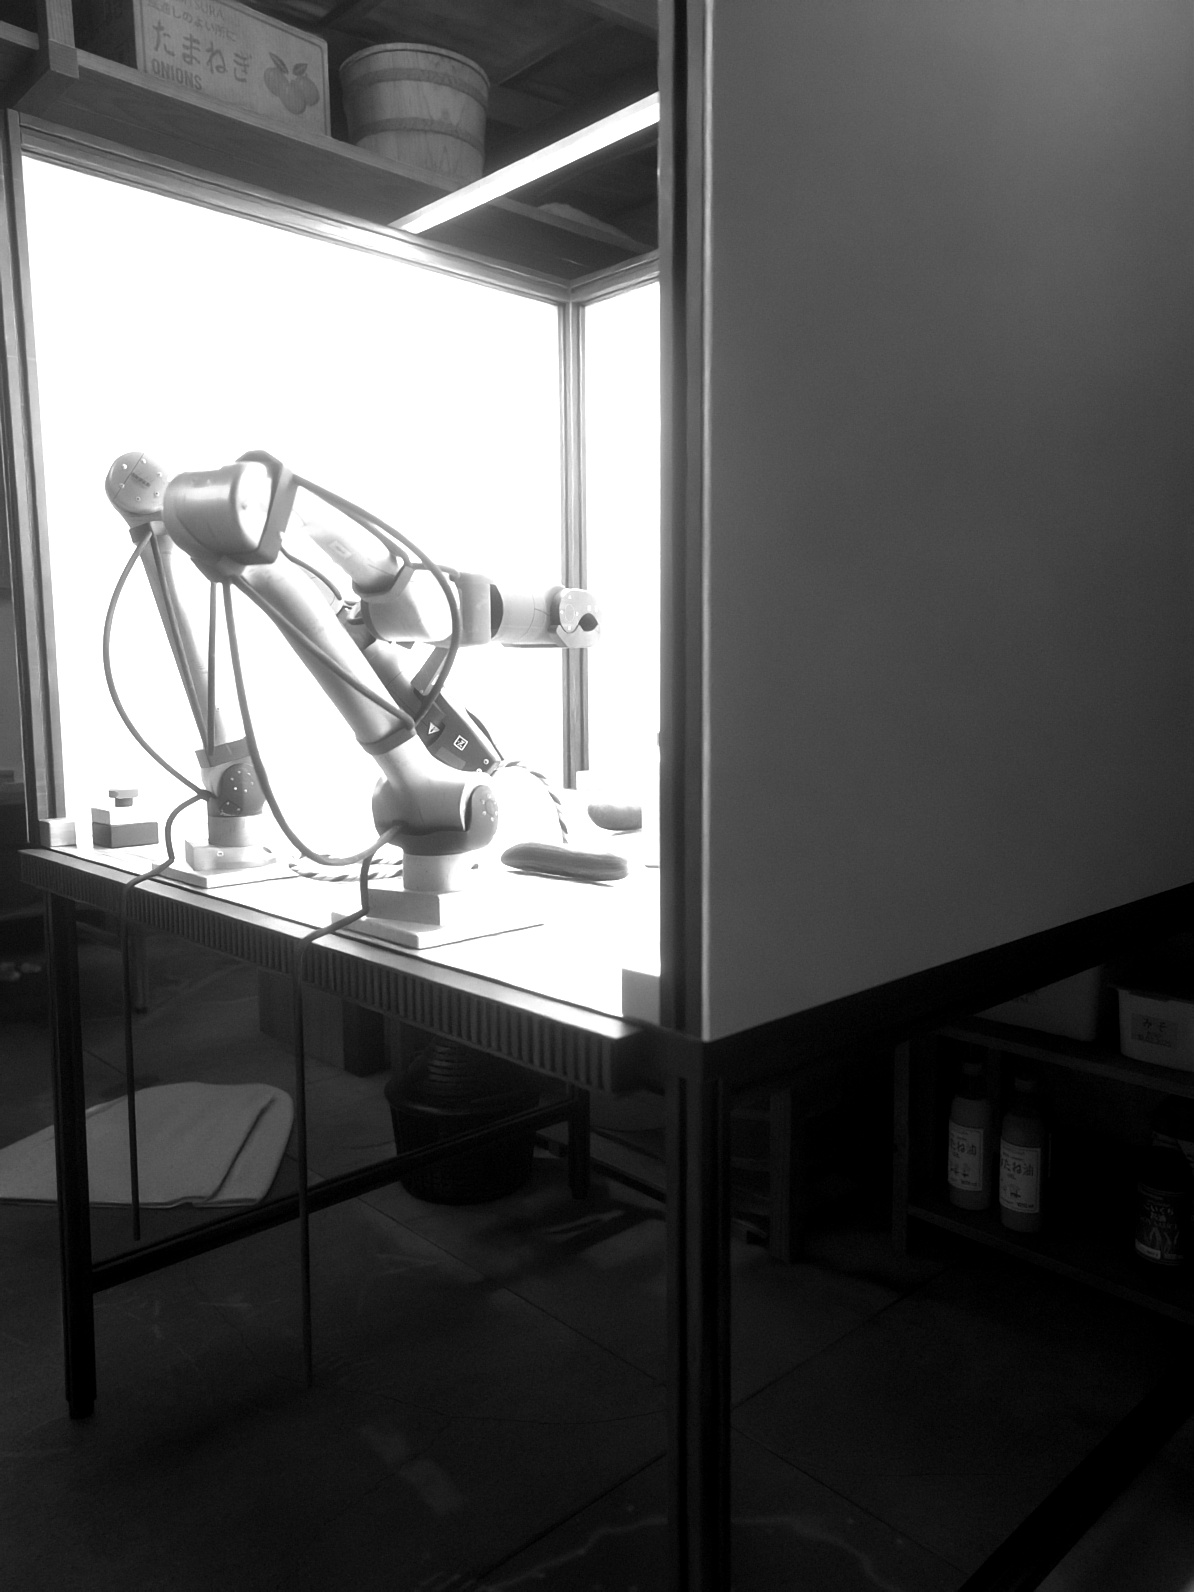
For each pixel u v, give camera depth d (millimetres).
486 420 2228
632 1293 2126
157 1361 1941
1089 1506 1302
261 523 871
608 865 1344
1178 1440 1737
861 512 860
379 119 2547
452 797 1090
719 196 733
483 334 2210
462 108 2579
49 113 2153
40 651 1686
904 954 944
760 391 773
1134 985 1971
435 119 2548
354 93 2575
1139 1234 1979
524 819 1932
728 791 781
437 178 2459
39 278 1683
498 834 1762
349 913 1137
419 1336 1998
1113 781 1186
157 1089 3127
